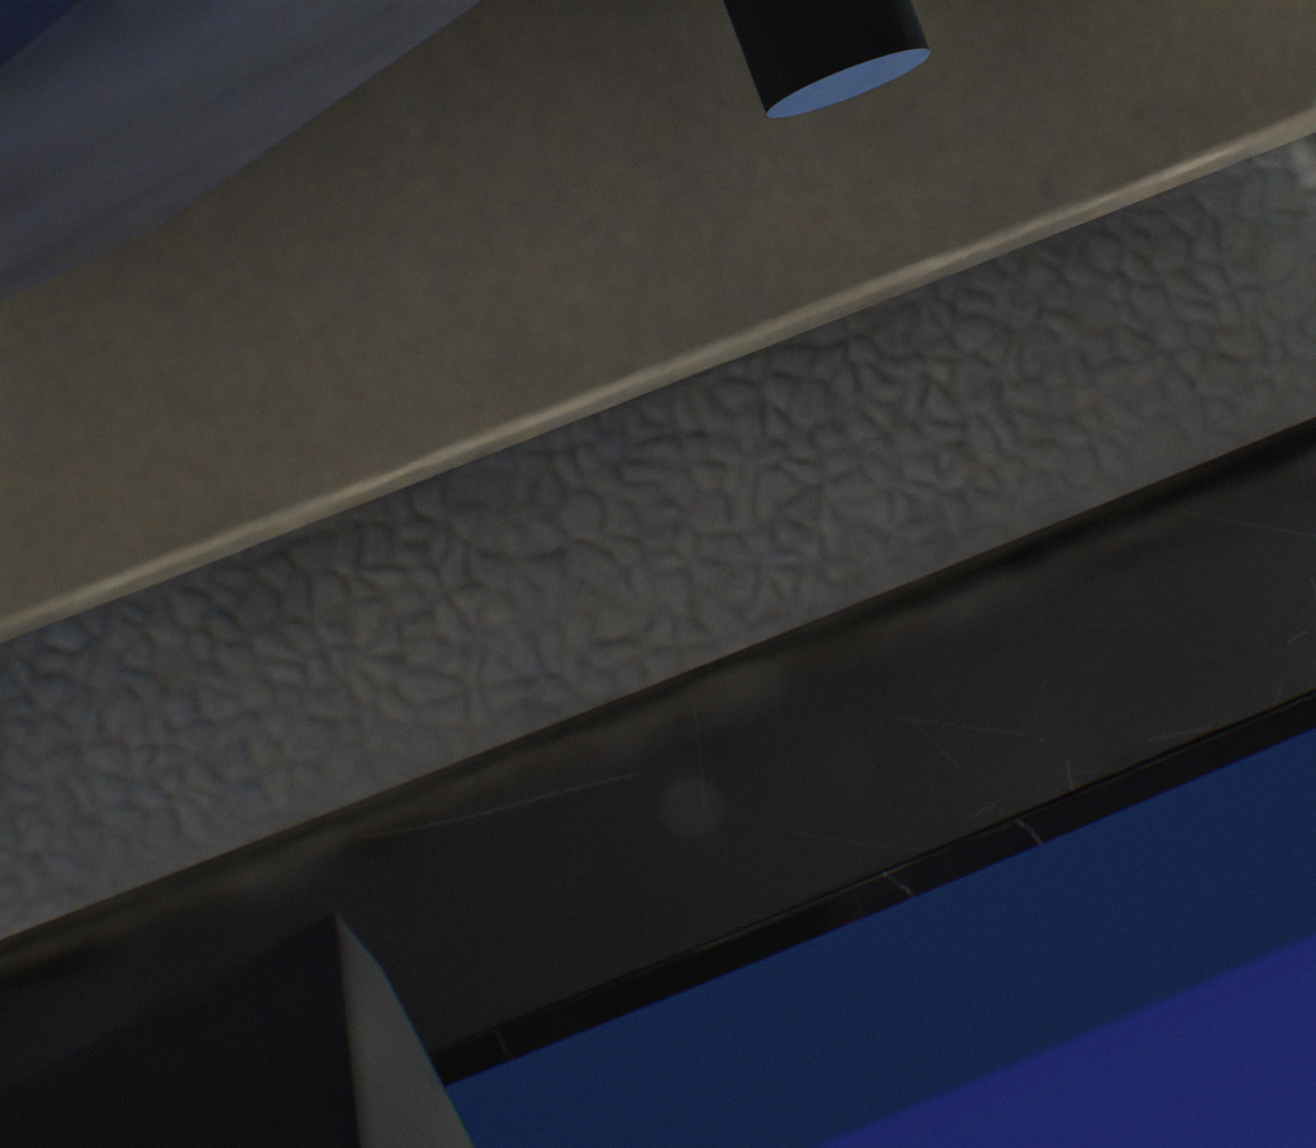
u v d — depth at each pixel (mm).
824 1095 311
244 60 176
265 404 505
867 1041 312
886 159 522
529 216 514
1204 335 563
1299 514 323
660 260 515
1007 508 555
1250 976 318
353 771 536
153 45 154
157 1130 61
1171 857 317
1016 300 560
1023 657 318
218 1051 65
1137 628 320
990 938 314
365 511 542
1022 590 319
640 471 548
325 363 507
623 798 311
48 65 143
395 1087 61
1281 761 320
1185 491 324
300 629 538
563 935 309
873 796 315
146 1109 63
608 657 543
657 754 312
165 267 506
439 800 310
